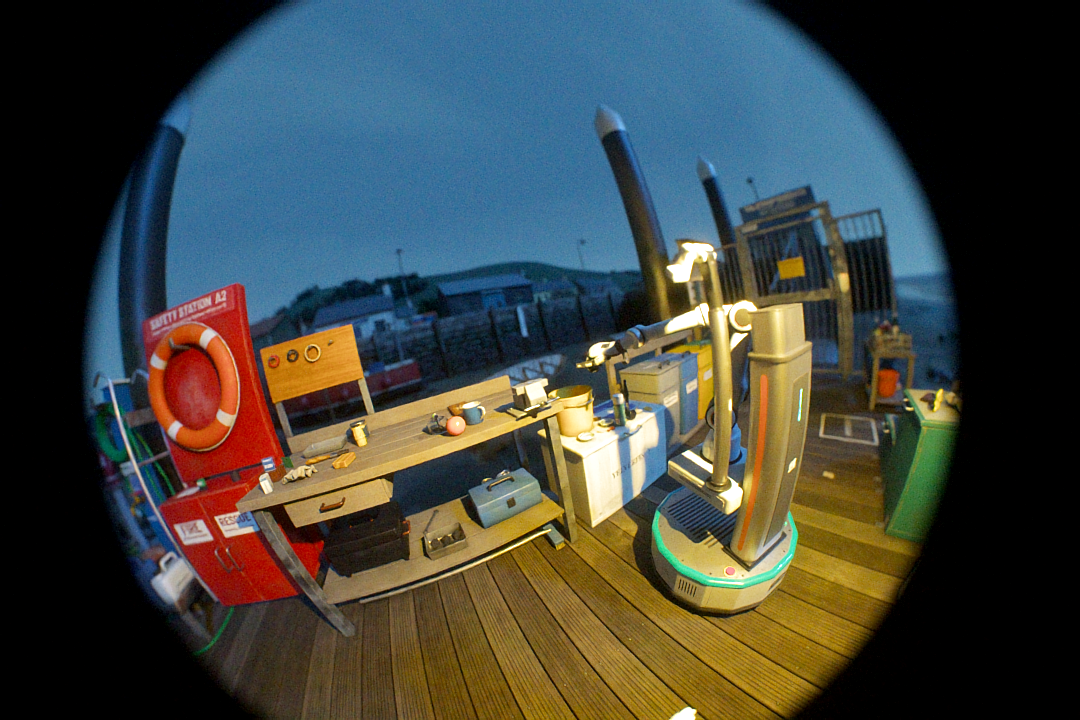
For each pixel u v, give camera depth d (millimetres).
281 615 665
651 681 406
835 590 332
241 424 845
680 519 855
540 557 1130
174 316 614
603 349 1033
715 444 606
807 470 947
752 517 517
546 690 461
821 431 1161
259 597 611
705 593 545
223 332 786
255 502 531
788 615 380
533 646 645
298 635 585
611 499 1311
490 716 380
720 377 560
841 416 1159
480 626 762
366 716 319
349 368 1152
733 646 397
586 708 375
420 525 1199
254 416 884
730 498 553
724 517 761
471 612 838
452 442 860
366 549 843
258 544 664
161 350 536
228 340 804
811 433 1208
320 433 1091
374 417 1228
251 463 862
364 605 856
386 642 659
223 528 582
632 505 1348
